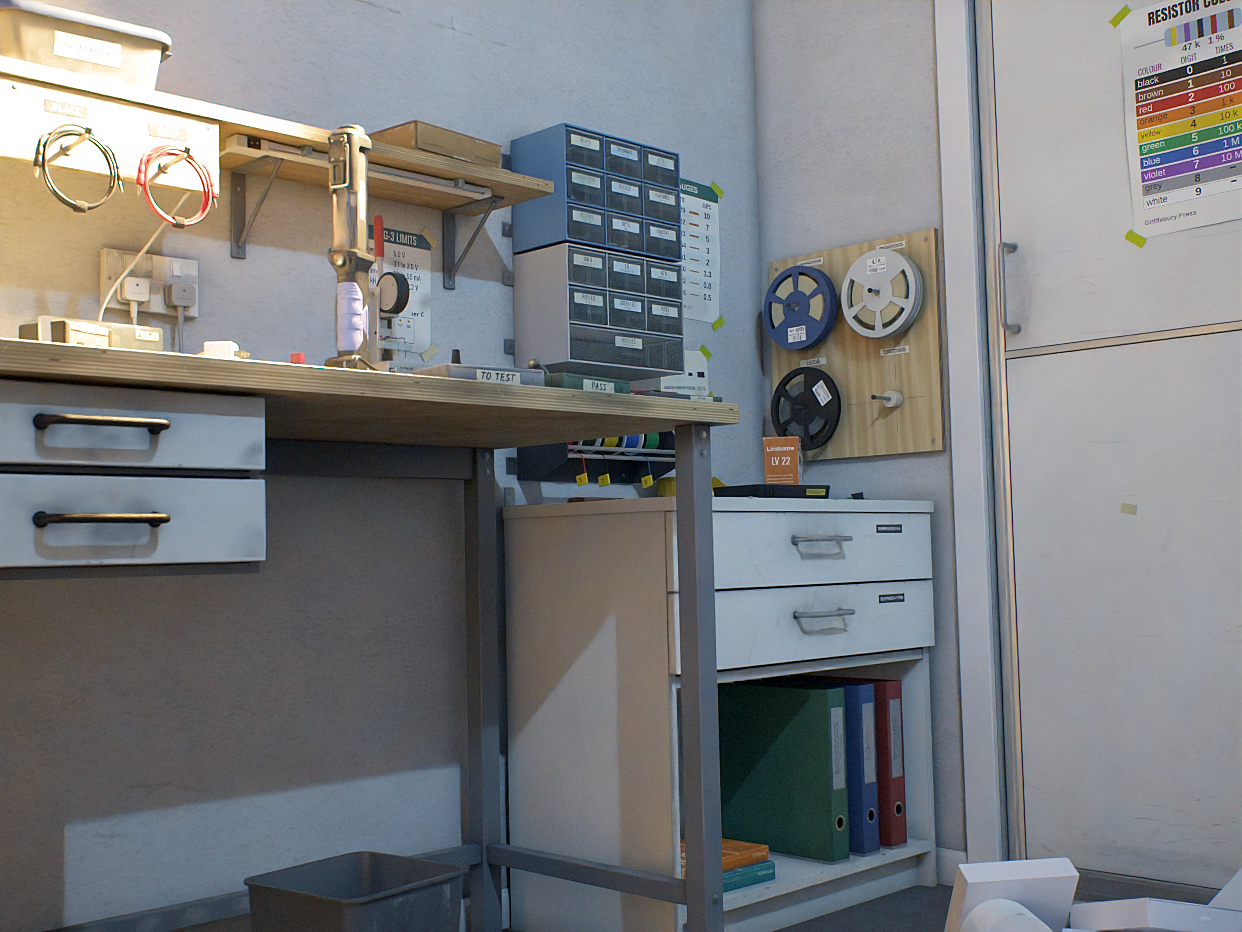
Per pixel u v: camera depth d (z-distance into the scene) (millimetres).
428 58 2534
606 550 2375
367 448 2305
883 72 2943
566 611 2440
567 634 2437
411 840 2402
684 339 2971
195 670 2143
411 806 2407
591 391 1905
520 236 2629
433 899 1819
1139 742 2535
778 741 2664
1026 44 2736
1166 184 2529
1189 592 2479
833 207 3024
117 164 1842
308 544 2296
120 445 1466
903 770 2729
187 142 1953
